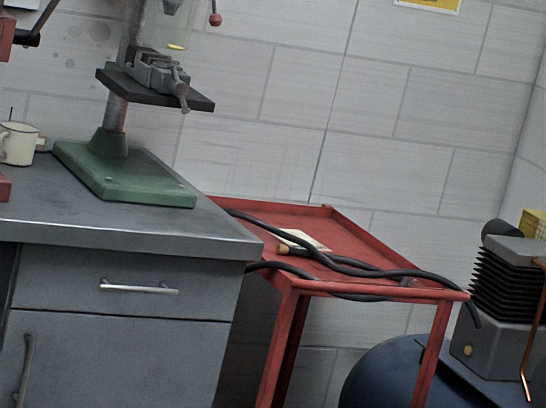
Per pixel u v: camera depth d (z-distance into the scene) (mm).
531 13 4292
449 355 3986
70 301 3237
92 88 3821
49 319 3230
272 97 4037
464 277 4484
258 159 4078
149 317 3337
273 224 3902
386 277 3586
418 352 4111
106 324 3290
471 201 4409
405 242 4358
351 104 4143
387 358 4131
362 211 4265
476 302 3904
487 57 4277
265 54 3990
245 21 3936
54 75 3769
